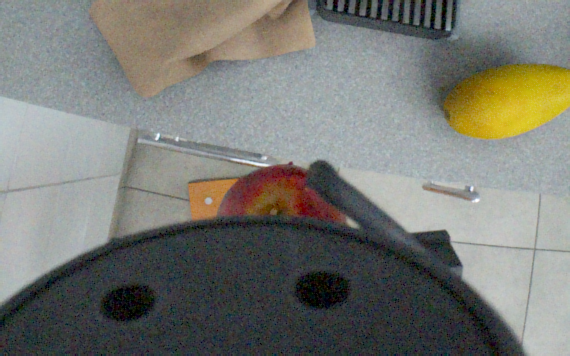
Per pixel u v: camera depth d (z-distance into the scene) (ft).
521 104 1.232
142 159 4.177
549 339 3.762
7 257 2.063
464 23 1.556
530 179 1.411
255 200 0.764
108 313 0.173
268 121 1.447
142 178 4.129
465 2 1.578
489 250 4.013
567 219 4.097
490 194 4.164
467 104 1.268
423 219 4.091
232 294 0.172
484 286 3.916
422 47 1.528
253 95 1.469
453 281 0.168
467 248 4.018
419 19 1.416
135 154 4.188
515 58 1.526
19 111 2.059
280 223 0.219
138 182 4.117
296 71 1.494
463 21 1.558
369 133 1.445
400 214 4.101
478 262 3.981
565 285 3.912
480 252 4.008
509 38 1.546
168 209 4.059
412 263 0.181
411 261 0.183
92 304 0.167
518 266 3.969
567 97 1.280
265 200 0.767
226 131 1.434
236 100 1.463
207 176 4.155
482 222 4.088
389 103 1.473
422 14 1.523
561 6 1.585
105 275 0.185
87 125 2.962
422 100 1.478
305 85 1.482
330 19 1.475
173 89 1.466
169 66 1.345
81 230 3.085
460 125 1.293
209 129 1.435
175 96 1.460
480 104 1.247
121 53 1.426
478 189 4.176
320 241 0.203
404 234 0.260
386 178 4.193
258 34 1.518
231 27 1.387
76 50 1.491
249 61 1.499
